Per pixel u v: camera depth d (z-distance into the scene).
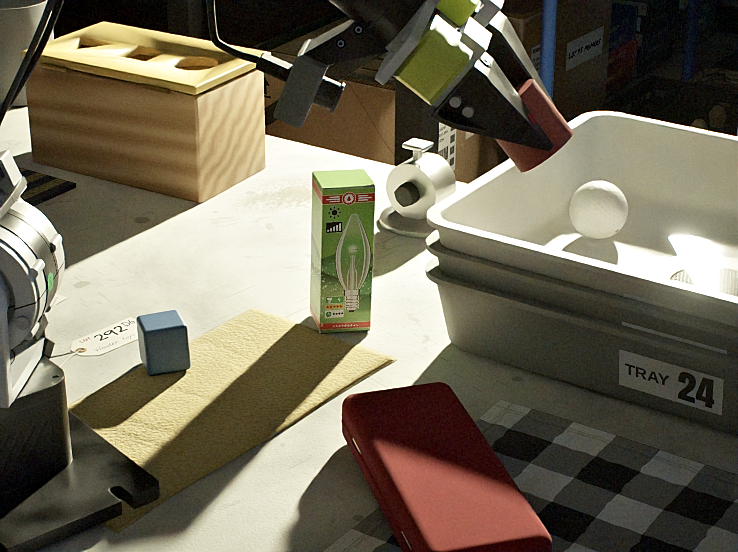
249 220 1.257
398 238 1.225
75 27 4.391
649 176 1.192
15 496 0.866
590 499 0.886
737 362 0.914
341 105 2.733
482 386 1.007
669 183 1.184
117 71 1.280
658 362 0.953
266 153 1.397
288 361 1.034
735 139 1.150
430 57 0.682
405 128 2.557
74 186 1.318
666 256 1.091
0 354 0.826
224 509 0.876
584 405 0.985
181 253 1.197
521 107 0.744
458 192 1.051
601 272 0.943
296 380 1.009
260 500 0.885
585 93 3.226
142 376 1.014
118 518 0.863
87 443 0.918
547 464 0.920
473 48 0.720
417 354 1.047
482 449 0.873
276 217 1.262
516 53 0.782
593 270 0.945
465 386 1.007
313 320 1.093
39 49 0.833
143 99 1.276
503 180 1.088
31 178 1.328
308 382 1.006
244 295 1.129
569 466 0.918
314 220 1.061
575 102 3.199
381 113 2.693
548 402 0.989
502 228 1.094
